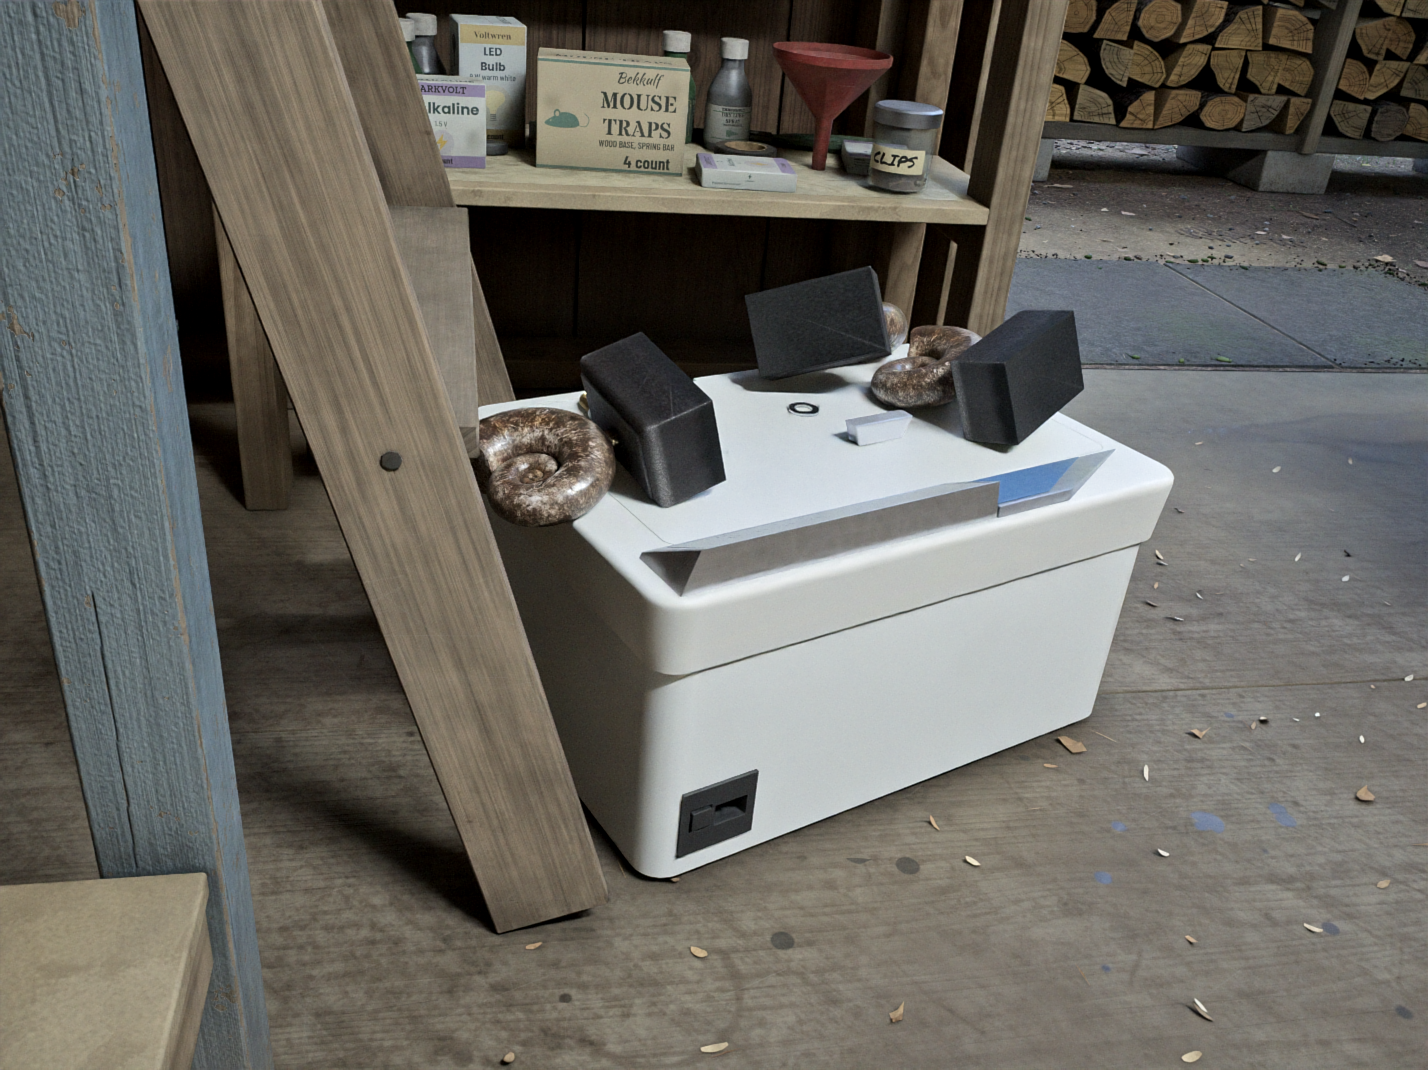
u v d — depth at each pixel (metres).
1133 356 1.793
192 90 0.514
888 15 1.361
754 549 0.688
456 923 0.744
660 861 0.775
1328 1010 0.742
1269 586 1.213
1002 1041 0.701
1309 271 2.338
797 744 0.791
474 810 0.695
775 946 0.750
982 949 0.762
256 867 0.771
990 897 0.802
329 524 1.164
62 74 0.332
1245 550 1.278
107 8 0.335
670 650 0.689
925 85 1.341
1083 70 2.784
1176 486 1.408
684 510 0.767
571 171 1.154
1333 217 2.818
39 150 0.339
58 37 0.327
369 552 0.617
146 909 0.450
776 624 0.719
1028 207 2.640
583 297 1.546
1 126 0.335
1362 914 0.817
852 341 0.916
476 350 1.061
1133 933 0.784
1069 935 0.778
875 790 0.863
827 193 1.163
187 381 1.416
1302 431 1.596
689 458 0.753
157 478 0.392
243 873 0.517
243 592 1.048
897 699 0.827
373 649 0.990
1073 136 2.853
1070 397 0.916
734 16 1.416
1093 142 3.432
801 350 0.926
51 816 0.795
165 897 0.455
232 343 1.092
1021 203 1.165
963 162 1.466
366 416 0.587
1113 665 1.062
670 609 0.673
